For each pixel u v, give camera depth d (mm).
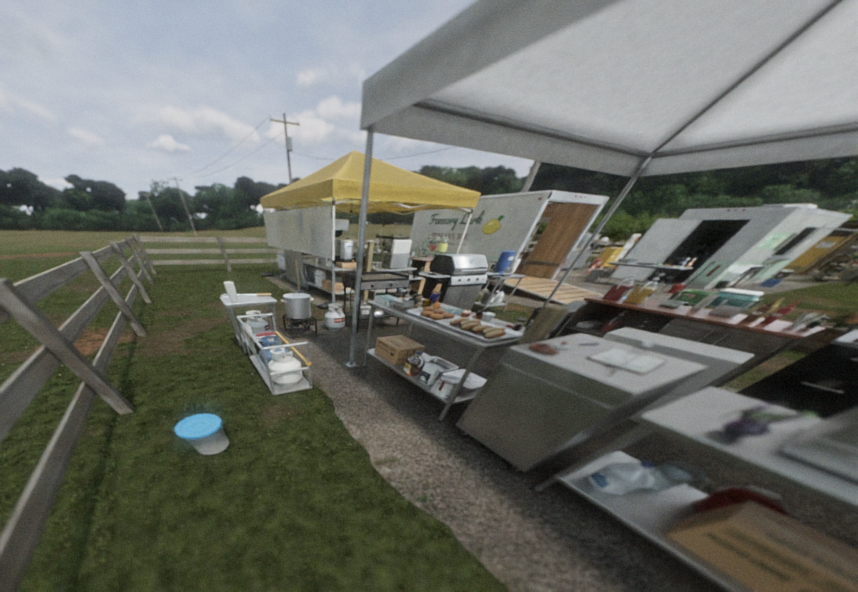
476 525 1384
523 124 1793
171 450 1794
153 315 4415
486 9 871
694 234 8785
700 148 2173
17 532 961
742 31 1371
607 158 2308
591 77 1511
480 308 5336
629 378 1076
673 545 1104
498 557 1250
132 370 2754
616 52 1381
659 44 1368
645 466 1173
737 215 7050
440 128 1681
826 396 1806
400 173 4843
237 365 2908
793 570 869
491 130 1800
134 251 5929
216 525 1354
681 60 1479
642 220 17821
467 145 1811
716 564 1029
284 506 1455
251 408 2229
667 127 2089
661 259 8394
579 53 1366
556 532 1361
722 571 1022
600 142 2107
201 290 6180
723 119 1955
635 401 1130
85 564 1186
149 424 2021
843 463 740
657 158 2410
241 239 8279
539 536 1341
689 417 986
